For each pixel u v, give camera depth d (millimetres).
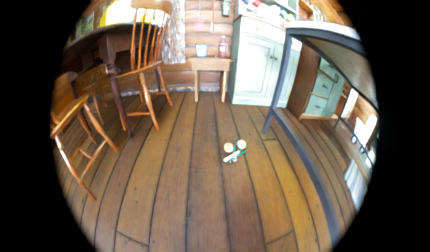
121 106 525
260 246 252
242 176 539
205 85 1349
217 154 649
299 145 419
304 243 184
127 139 662
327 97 798
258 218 360
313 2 508
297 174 516
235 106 1120
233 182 512
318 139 765
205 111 1013
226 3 708
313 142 734
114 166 467
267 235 287
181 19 804
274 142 740
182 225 331
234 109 1071
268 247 239
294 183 472
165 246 240
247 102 1157
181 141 710
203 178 524
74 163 302
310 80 758
